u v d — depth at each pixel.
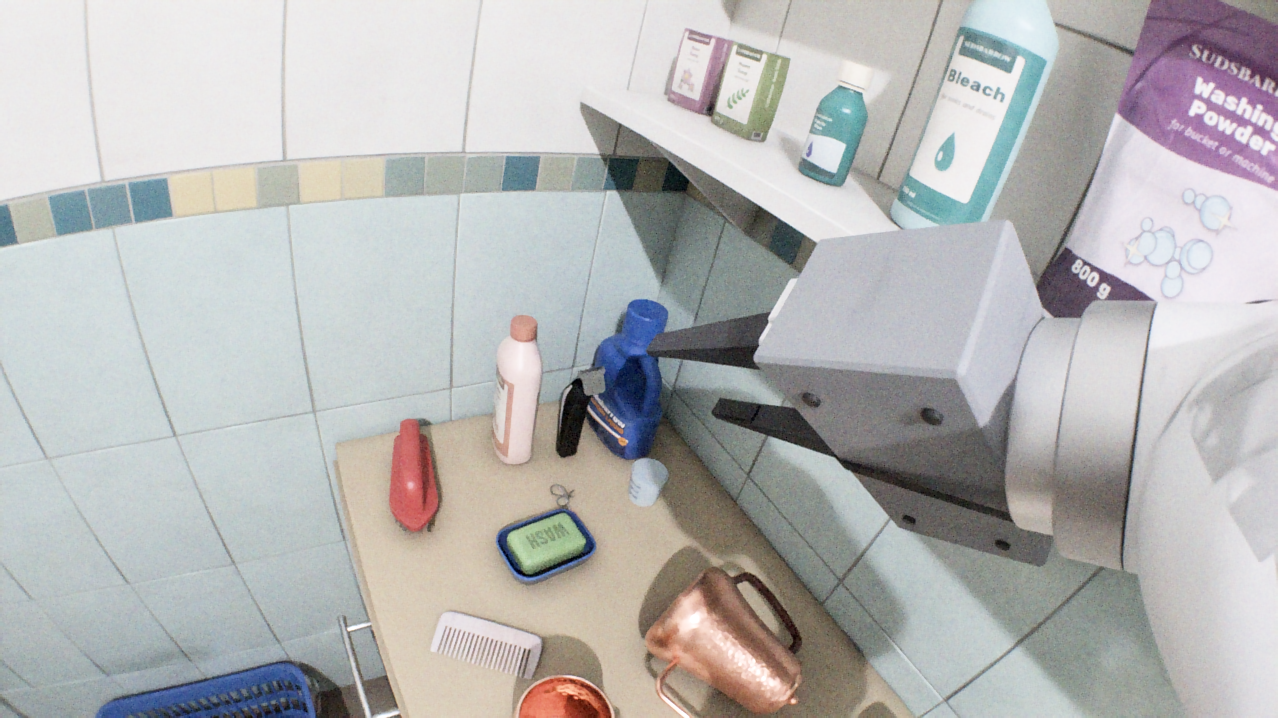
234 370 0.598
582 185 0.719
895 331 0.136
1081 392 0.112
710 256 0.794
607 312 0.881
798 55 0.595
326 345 0.655
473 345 0.783
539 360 0.707
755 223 0.708
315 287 0.603
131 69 0.354
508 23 0.539
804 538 0.715
